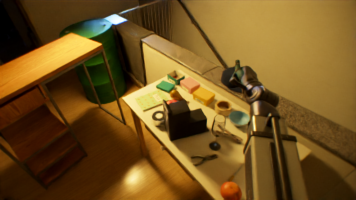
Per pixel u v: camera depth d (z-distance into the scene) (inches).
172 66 68.54
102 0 136.06
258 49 84.99
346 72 63.07
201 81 58.54
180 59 63.50
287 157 16.81
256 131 18.91
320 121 39.18
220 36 99.12
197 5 102.55
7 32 205.99
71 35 72.78
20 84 52.45
